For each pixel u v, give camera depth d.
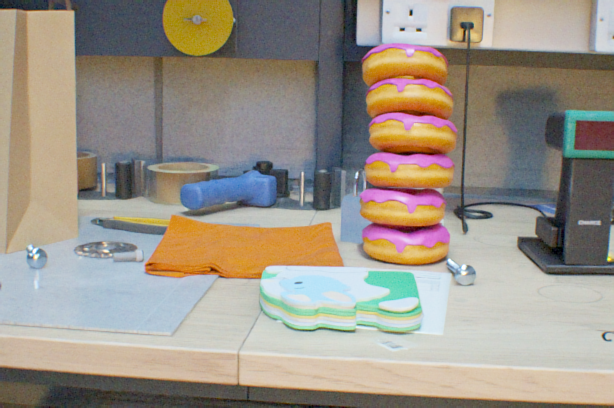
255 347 0.750
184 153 1.567
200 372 0.747
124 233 1.135
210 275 0.953
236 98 1.541
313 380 0.738
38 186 1.063
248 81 1.534
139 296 0.871
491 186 1.527
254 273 0.963
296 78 1.525
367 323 0.805
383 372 0.731
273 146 1.550
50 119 1.063
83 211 1.280
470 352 0.750
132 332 0.774
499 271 1.011
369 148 1.535
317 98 1.528
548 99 1.491
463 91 1.503
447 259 1.060
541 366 0.721
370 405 0.785
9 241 1.022
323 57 1.444
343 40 1.437
